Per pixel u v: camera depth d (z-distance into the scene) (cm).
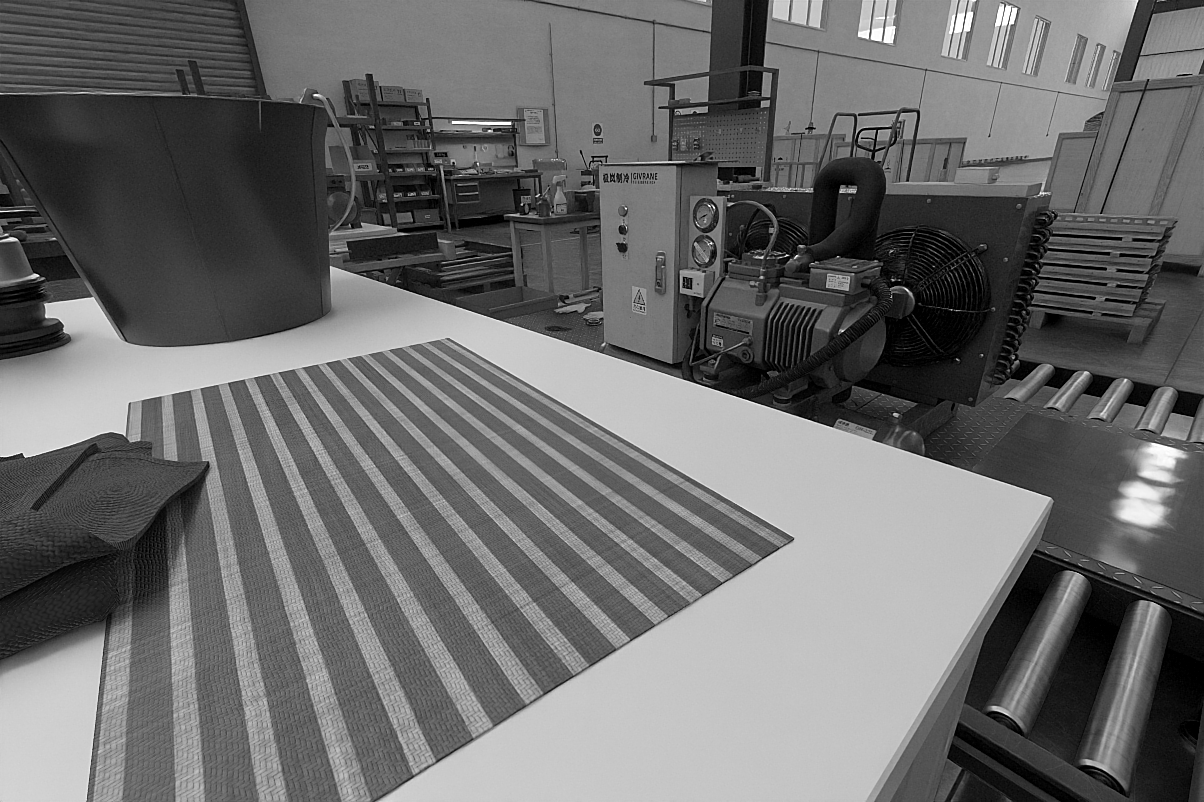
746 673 21.3
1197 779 77.6
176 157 53.1
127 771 18.4
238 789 17.7
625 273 164.8
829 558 27.1
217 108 53.1
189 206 55.3
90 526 26.2
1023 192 136.2
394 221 445.5
